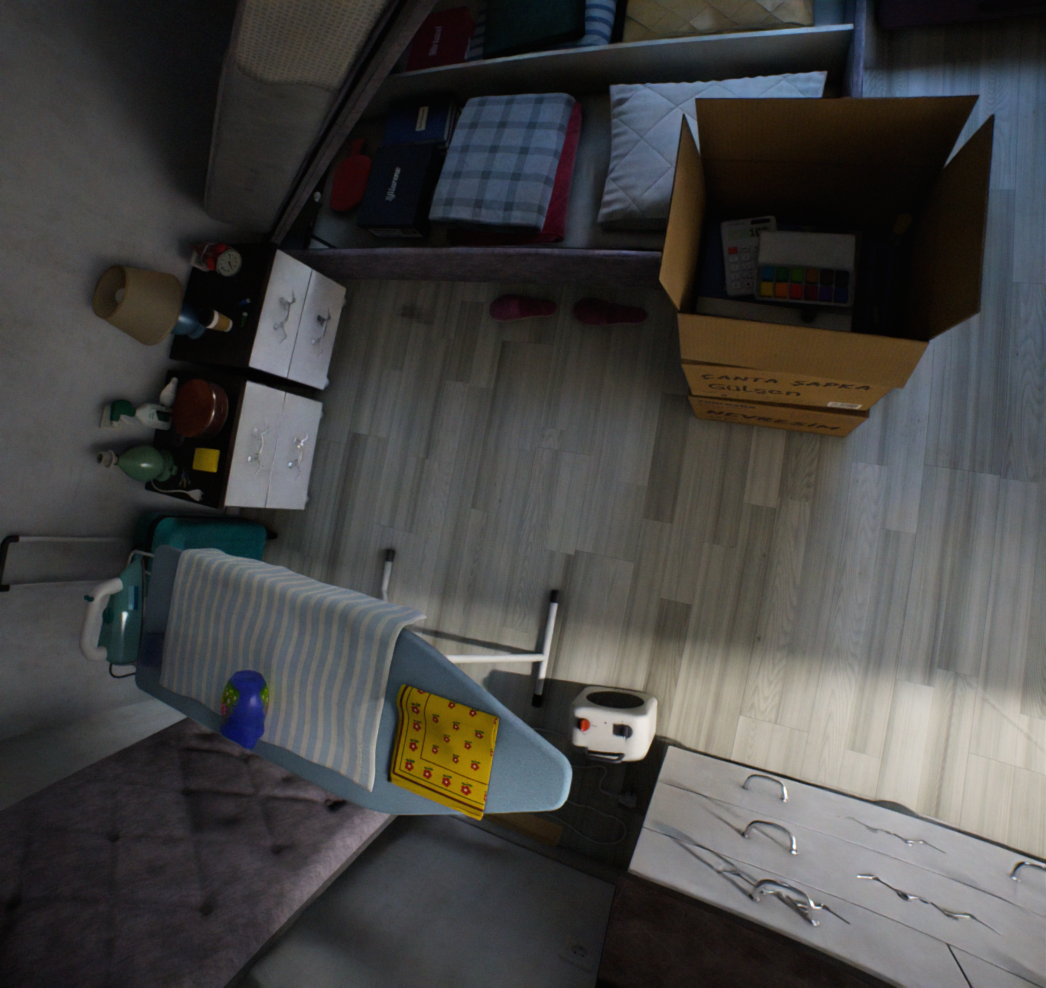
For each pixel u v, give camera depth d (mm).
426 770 1035
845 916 922
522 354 2066
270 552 2380
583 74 1948
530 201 1862
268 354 2010
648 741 1497
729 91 1616
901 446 1533
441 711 1027
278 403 2071
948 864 1129
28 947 923
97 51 1667
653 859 1020
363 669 1128
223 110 1234
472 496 2053
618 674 1750
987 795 1314
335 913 1290
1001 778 1309
